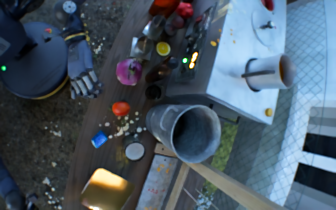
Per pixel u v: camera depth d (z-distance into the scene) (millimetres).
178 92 522
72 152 1146
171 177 673
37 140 1036
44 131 1059
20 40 466
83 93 378
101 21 1199
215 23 443
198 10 626
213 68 376
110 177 503
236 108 420
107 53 1234
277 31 495
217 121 418
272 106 479
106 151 580
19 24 418
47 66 849
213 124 439
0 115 913
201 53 455
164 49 650
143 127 634
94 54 1194
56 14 301
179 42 684
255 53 440
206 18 507
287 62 368
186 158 402
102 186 492
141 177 635
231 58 400
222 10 427
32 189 1005
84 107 1180
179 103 691
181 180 616
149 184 645
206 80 386
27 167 997
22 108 987
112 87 584
